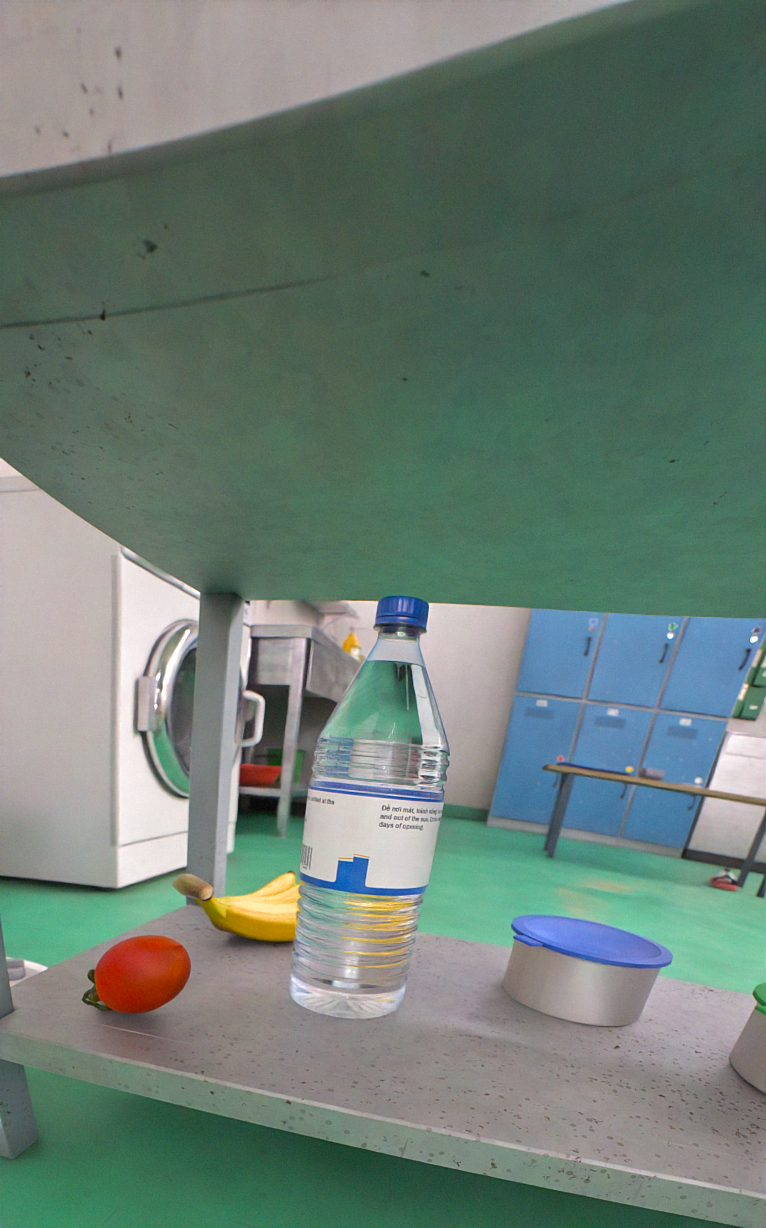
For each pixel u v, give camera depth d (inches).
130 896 47.83
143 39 6.18
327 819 14.27
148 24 6.14
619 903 64.36
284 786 82.02
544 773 129.15
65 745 42.64
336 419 9.39
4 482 34.03
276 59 5.97
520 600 17.63
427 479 10.87
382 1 5.67
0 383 9.48
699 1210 11.43
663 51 5.54
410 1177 18.56
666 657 109.15
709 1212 11.38
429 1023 17.18
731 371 8.24
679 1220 17.16
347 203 6.58
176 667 41.75
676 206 6.51
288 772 80.80
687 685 110.56
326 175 6.39
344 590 18.52
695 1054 16.76
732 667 106.62
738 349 7.94
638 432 9.27
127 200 6.82
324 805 14.19
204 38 6.06
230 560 16.21
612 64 5.61
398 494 11.51
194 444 10.36
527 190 6.40
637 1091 14.42
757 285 7.23
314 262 7.12
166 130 6.36
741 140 6.08
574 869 85.69
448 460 10.21
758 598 15.20
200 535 14.40
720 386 8.46
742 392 8.56
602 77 5.69
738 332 7.73
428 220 6.67
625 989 17.29
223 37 6.02
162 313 7.90
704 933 55.53
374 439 9.80
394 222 6.70
